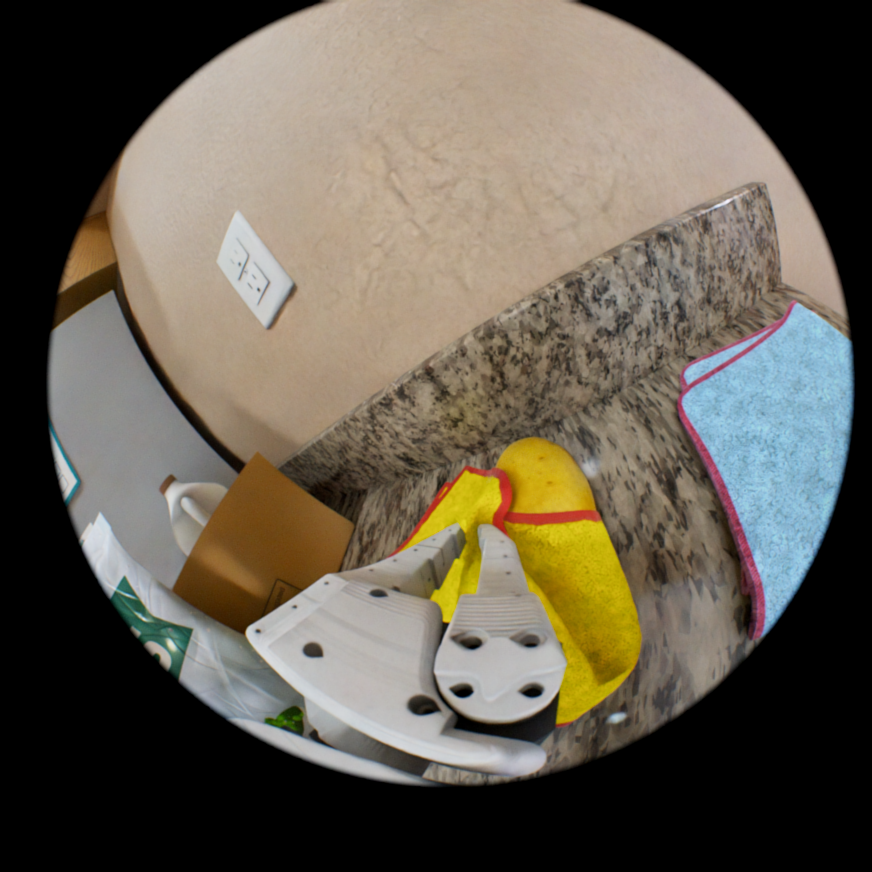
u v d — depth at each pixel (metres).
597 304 0.126
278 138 0.086
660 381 0.134
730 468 0.054
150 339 0.251
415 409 0.196
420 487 0.234
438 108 0.081
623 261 0.107
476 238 0.135
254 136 0.078
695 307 0.106
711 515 0.056
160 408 0.260
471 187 0.115
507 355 0.157
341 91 0.067
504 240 0.133
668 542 0.066
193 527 0.172
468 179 0.112
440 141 0.097
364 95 0.072
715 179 0.053
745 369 0.068
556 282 0.133
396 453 0.236
